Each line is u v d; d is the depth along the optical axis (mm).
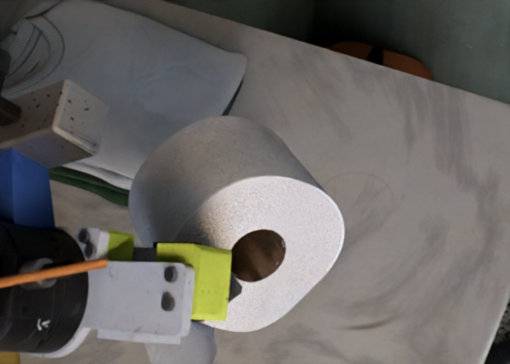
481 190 830
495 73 1934
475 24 1869
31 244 398
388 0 1925
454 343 736
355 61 937
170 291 382
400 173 846
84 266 351
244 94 914
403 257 789
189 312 379
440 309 756
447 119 885
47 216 420
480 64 1935
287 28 1934
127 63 895
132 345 745
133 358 737
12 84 893
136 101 866
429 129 877
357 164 854
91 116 405
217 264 393
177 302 379
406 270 781
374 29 1997
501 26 1844
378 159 857
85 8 946
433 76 2015
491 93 1976
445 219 812
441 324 747
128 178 807
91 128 404
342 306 761
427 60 1991
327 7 2012
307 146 869
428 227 807
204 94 864
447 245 795
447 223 809
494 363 1675
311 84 919
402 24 1953
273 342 742
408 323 749
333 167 853
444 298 762
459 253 789
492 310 753
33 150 408
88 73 886
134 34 916
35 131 396
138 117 850
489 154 856
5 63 369
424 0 1884
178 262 389
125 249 424
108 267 407
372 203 826
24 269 372
